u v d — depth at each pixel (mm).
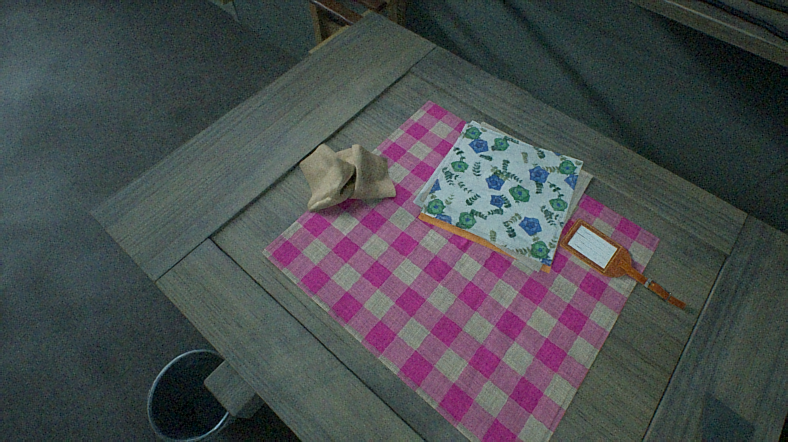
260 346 550
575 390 530
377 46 859
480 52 1211
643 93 970
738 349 554
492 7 1081
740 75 815
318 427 502
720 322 572
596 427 510
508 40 1118
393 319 574
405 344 557
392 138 740
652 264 622
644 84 954
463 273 609
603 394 529
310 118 756
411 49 856
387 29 888
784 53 514
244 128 742
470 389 529
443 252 626
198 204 661
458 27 1202
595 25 936
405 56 844
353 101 779
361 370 541
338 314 577
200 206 659
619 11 883
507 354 552
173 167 697
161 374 1074
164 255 615
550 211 661
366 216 658
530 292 596
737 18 539
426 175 699
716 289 596
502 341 560
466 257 623
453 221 649
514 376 538
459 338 562
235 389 554
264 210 663
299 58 1965
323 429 501
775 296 592
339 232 643
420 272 610
